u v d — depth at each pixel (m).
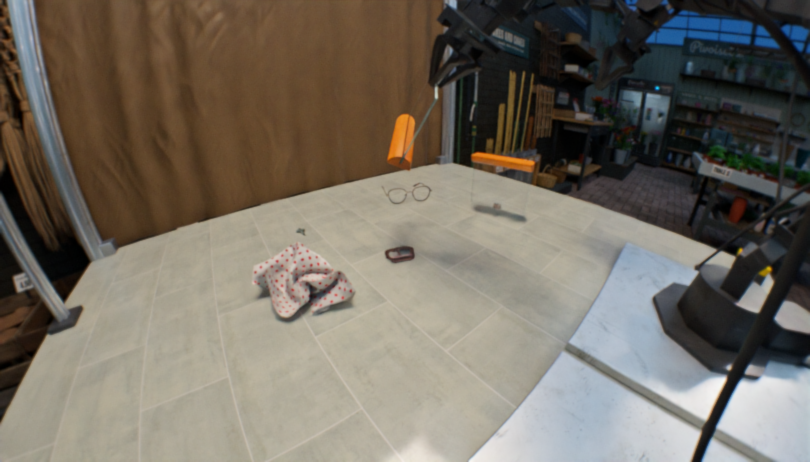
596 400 0.220
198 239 0.580
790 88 2.293
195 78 0.541
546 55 2.339
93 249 0.457
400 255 0.512
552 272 0.461
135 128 0.483
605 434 0.185
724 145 2.639
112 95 0.422
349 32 0.766
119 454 0.146
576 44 2.518
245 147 0.704
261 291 0.418
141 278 0.421
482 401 0.253
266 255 0.522
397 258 0.517
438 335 0.344
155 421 0.192
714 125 3.870
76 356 0.229
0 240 0.477
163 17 0.431
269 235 0.602
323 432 0.220
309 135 0.819
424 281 0.452
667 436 0.163
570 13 2.631
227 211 0.720
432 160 1.217
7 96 0.365
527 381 0.270
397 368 0.297
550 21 2.400
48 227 0.554
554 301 0.391
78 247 0.733
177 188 0.605
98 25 0.337
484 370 0.290
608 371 0.258
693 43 3.617
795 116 2.425
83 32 0.320
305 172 0.856
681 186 3.581
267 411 0.234
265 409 0.235
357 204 0.772
